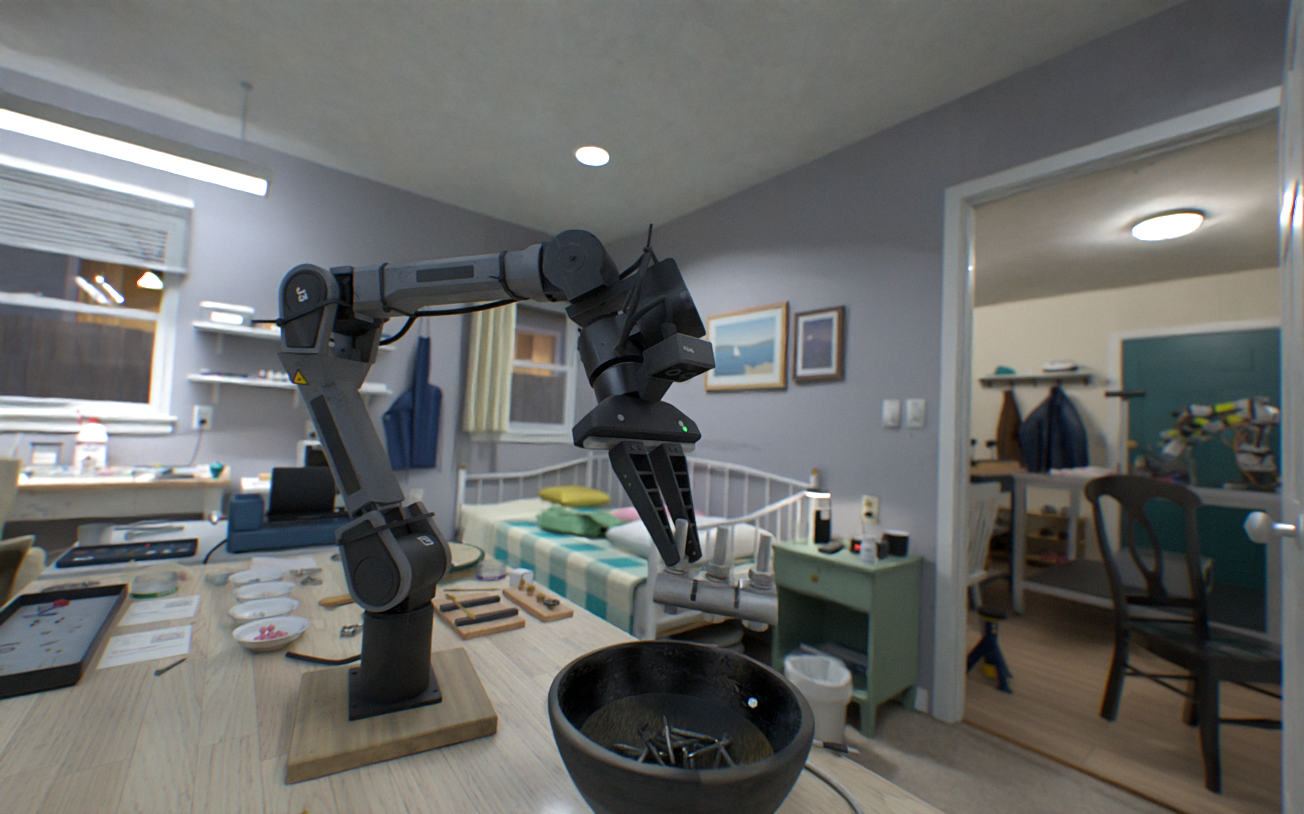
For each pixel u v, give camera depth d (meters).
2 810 0.365
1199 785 1.654
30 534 2.214
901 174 2.236
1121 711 2.102
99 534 1.038
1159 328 4.169
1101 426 4.419
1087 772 1.686
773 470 2.658
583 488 3.659
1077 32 1.721
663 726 0.442
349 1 1.741
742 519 2.100
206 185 2.579
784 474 2.604
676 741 0.439
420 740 0.449
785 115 2.244
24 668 0.543
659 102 2.197
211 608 0.751
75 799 0.378
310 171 2.853
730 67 1.966
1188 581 2.994
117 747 0.438
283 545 1.082
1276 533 0.898
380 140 2.608
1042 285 4.406
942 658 1.974
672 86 2.091
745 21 1.743
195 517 2.548
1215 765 1.626
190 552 1.001
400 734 0.446
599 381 0.453
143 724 0.471
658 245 3.515
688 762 0.427
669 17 1.742
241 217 2.664
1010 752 1.782
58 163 2.269
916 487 2.104
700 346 0.411
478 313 3.239
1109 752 1.811
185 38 1.953
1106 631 3.030
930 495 2.060
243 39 1.944
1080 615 3.301
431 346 3.252
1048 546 4.649
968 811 1.485
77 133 1.862
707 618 0.393
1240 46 1.486
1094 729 1.956
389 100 2.275
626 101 2.201
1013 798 1.550
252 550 1.072
